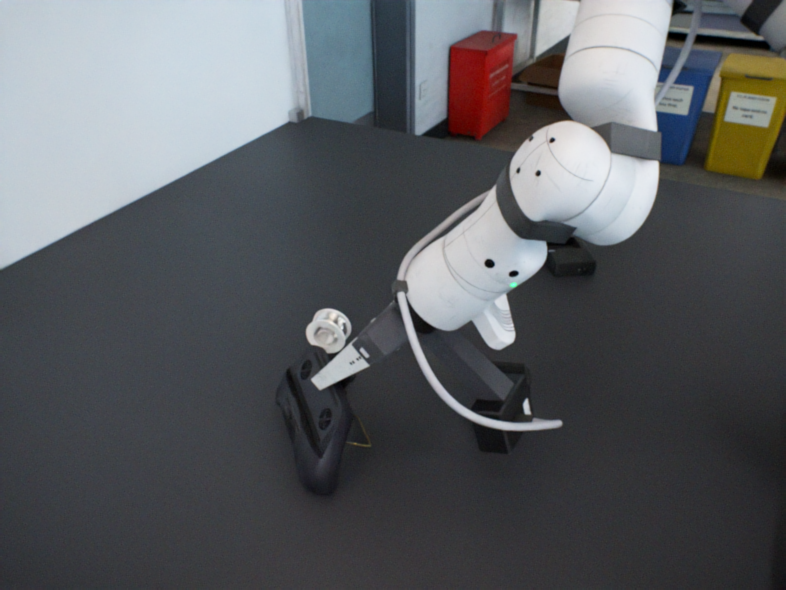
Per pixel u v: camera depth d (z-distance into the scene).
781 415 0.781
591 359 0.871
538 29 4.733
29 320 0.963
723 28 3.742
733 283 1.017
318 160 1.445
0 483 0.713
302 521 0.667
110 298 1.007
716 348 0.886
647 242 1.126
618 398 0.809
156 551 0.641
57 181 1.134
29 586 0.612
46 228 1.138
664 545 0.638
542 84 4.176
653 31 0.478
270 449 0.748
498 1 4.067
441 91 3.793
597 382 0.833
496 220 0.495
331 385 0.691
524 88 4.261
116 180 1.242
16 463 0.736
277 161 1.444
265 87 1.549
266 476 0.716
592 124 0.508
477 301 0.546
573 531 0.653
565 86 0.490
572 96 0.490
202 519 0.671
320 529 0.659
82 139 1.156
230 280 1.045
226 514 0.675
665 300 0.981
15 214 1.082
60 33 1.070
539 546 0.639
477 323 0.602
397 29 3.282
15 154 1.056
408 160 1.438
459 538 0.648
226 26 1.389
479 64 3.666
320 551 0.638
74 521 0.671
